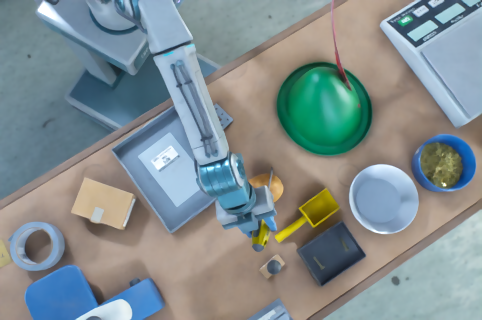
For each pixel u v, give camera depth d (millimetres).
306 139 1243
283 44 1303
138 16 842
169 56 819
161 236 1199
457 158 1227
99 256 1187
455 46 1205
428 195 1228
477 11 1246
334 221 1212
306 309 1169
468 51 1202
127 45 1317
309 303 1172
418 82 1287
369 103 1264
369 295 2097
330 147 1243
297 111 1209
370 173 1211
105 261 1185
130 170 1226
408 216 1182
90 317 926
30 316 1157
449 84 1185
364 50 1303
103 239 1195
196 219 1208
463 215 1219
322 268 1175
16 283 1172
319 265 1180
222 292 1174
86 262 1184
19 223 1200
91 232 1198
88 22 1329
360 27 1316
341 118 1182
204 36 2323
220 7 2354
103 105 1987
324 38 1308
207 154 861
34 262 1180
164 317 1161
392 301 2093
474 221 2166
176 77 826
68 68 2282
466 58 1199
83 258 1186
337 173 1236
